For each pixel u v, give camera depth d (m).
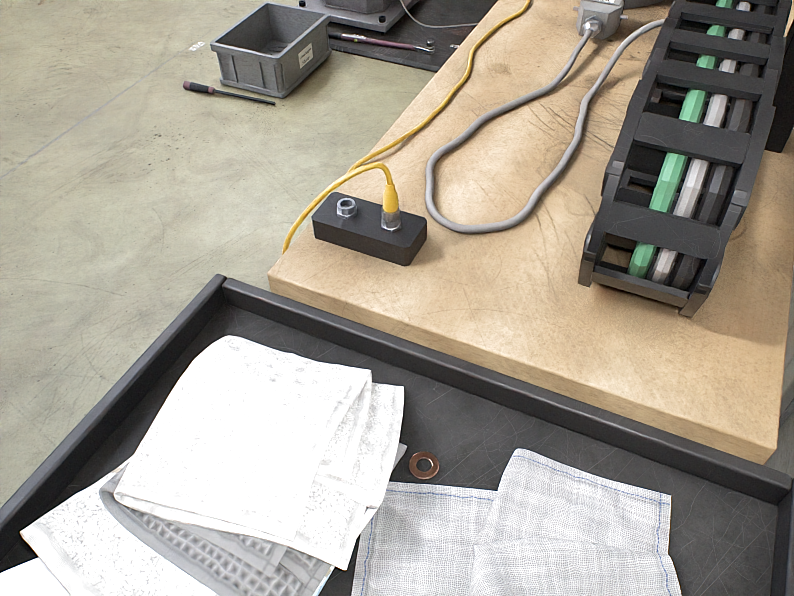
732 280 0.640
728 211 0.476
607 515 0.423
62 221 2.026
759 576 0.403
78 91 2.551
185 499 0.391
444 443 0.467
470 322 0.607
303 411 0.427
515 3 1.067
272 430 0.411
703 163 0.491
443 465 0.456
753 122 0.496
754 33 0.585
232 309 0.557
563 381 0.570
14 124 2.398
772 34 0.571
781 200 0.721
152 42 2.819
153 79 2.606
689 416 0.536
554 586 0.385
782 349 0.582
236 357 0.465
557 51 0.956
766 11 0.613
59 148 2.291
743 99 0.510
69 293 1.818
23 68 2.679
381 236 0.651
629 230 0.511
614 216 0.511
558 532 0.412
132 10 3.036
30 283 1.846
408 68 2.642
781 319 0.605
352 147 2.275
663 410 0.542
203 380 0.437
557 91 0.881
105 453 0.465
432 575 0.402
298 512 0.383
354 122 2.381
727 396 0.549
